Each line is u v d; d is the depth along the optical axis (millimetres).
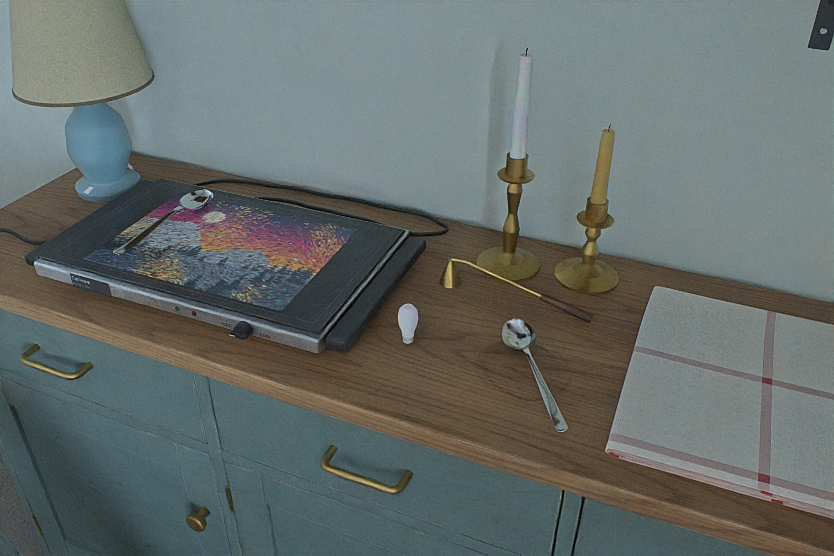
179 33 1232
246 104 1252
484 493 847
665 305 976
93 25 1059
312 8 1113
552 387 859
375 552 1006
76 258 1004
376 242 1046
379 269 1003
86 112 1168
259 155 1297
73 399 1105
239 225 1081
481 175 1146
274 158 1288
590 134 1044
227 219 1095
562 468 757
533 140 1083
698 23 916
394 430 821
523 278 1040
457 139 1130
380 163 1207
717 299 1009
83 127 1165
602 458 769
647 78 974
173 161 1386
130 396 1036
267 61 1192
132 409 1051
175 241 1042
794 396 834
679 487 737
